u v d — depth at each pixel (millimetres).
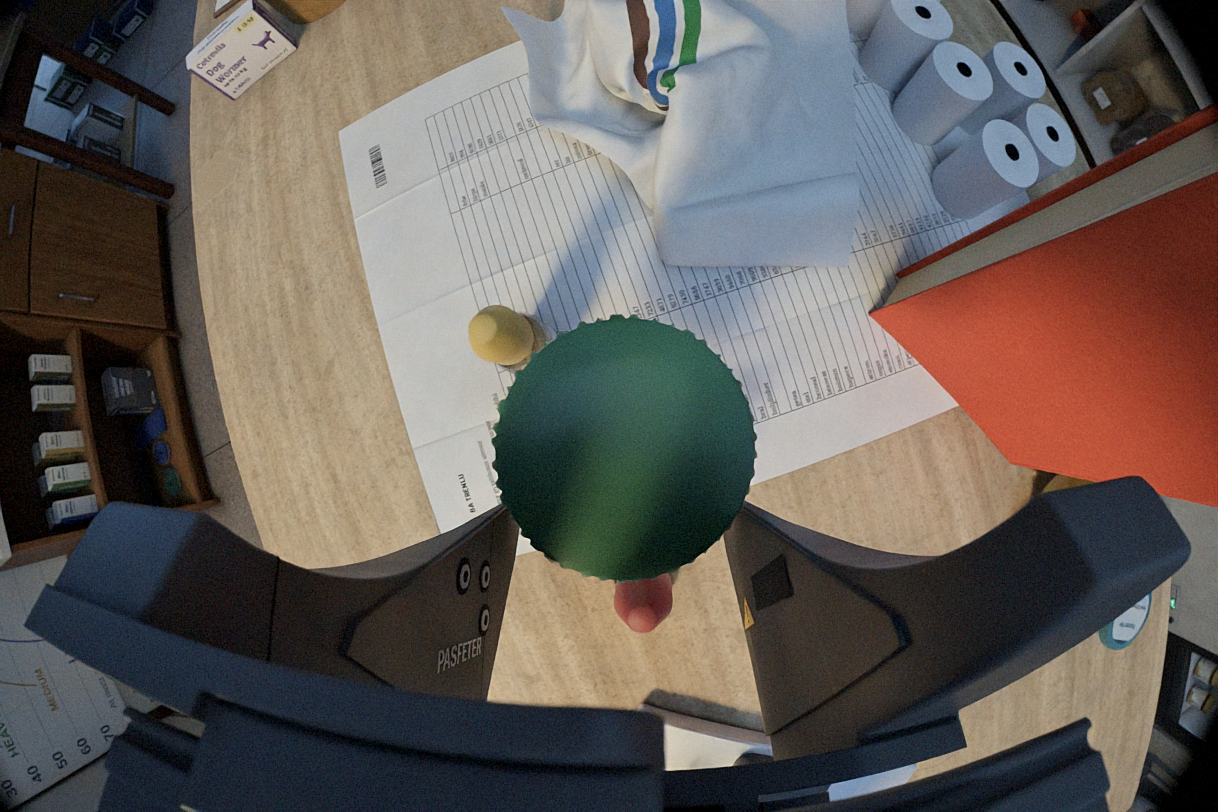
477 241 270
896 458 236
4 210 651
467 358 272
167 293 1356
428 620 77
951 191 209
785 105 214
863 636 56
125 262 1120
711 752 240
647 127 248
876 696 51
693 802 51
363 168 282
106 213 1046
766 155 226
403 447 281
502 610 124
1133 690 194
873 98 228
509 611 273
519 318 184
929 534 233
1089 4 699
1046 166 166
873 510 239
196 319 1342
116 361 1226
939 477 231
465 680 93
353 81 284
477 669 101
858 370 238
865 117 230
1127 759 189
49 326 833
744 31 195
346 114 285
